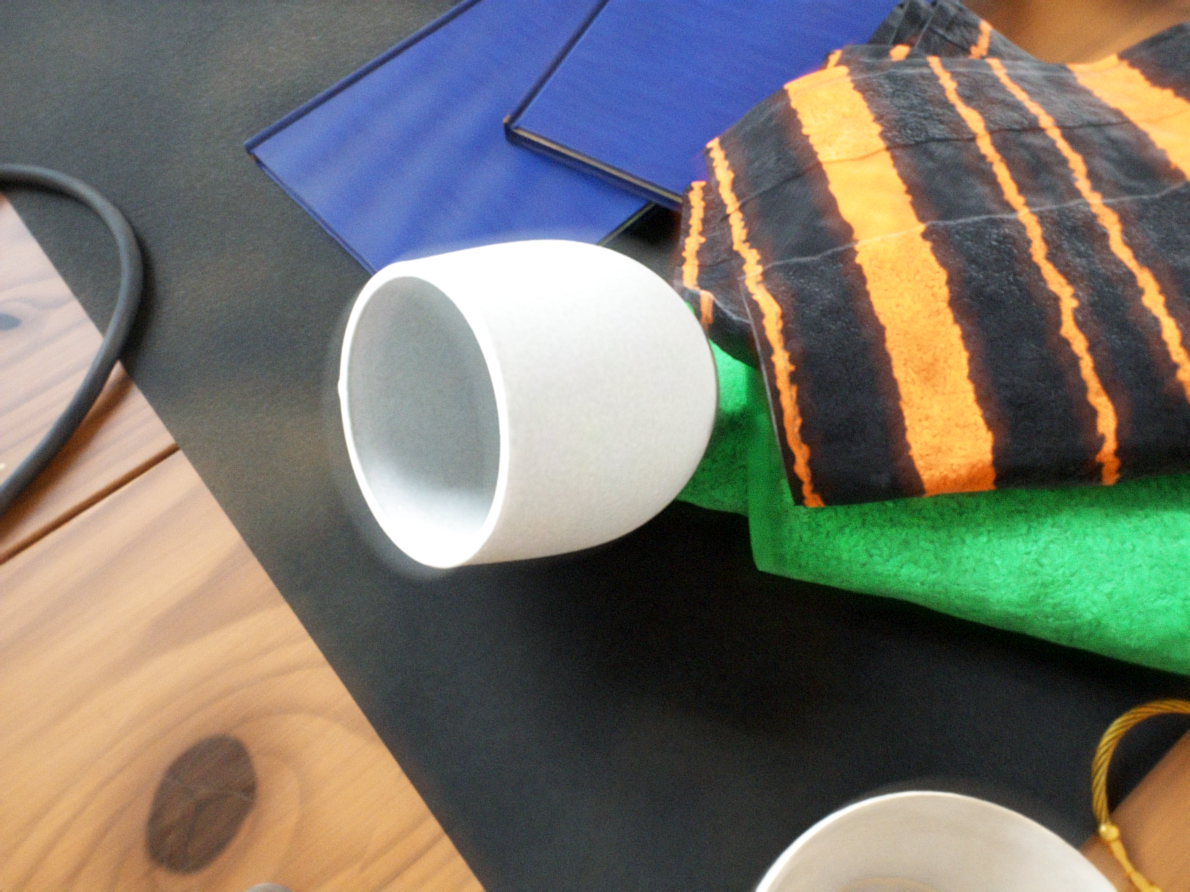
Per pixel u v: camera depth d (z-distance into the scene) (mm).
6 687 285
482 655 286
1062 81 326
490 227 341
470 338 294
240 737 279
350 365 262
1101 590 259
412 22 401
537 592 294
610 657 286
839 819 221
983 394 259
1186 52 322
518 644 287
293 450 315
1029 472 258
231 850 266
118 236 345
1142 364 255
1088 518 266
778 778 271
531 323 220
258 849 266
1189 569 256
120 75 388
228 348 332
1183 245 270
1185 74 316
